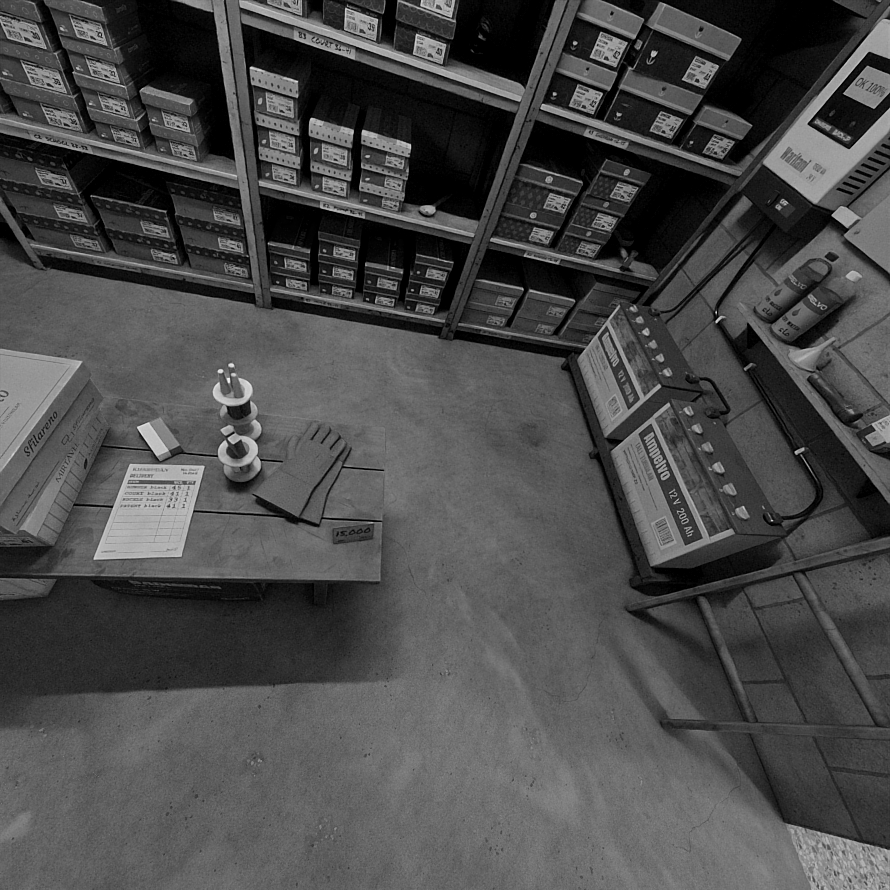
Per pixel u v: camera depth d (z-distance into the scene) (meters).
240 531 0.830
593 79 1.192
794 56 1.369
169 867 0.811
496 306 1.883
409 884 0.885
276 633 1.094
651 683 1.283
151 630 1.026
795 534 1.206
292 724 0.991
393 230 1.929
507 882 0.928
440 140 1.624
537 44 1.324
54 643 0.962
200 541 0.799
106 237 1.575
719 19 1.363
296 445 0.945
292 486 0.884
